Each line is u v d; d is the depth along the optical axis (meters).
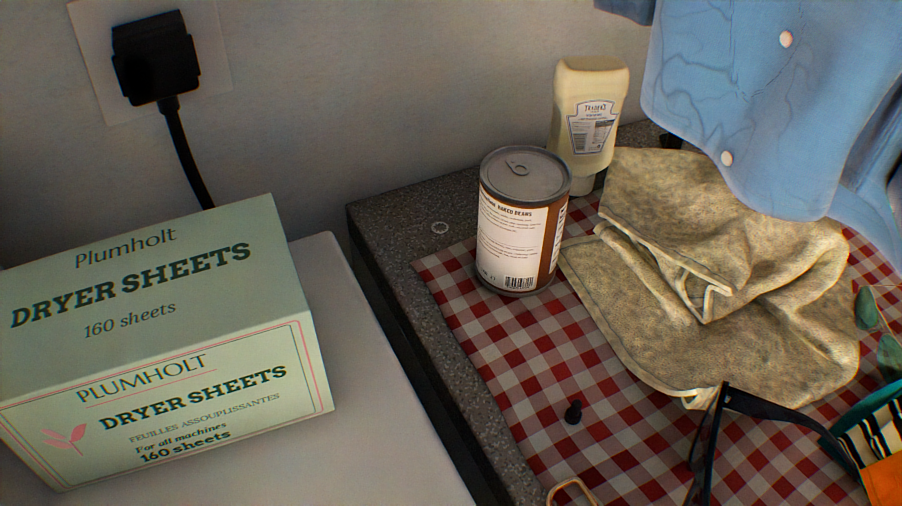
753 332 0.518
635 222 0.593
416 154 0.676
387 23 0.555
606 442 0.466
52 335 0.322
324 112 0.589
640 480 0.443
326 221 0.682
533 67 0.666
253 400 0.374
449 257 0.599
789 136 0.338
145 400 0.335
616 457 0.457
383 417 0.413
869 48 0.274
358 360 0.445
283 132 0.583
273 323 0.335
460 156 0.707
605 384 0.502
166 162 0.545
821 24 0.310
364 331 0.463
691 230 0.584
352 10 0.531
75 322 0.330
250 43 0.509
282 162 0.605
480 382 0.504
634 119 0.797
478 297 0.565
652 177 0.653
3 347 0.315
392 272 0.587
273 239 0.378
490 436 0.470
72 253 0.368
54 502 0.356
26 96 0.440
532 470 0.450
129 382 0.320
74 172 0.505
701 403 0.462
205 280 0.354
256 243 0.376
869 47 0.274
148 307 0.339
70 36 0.429
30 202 0.500
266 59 0.526
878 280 0.586
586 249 0.601
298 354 0.361
